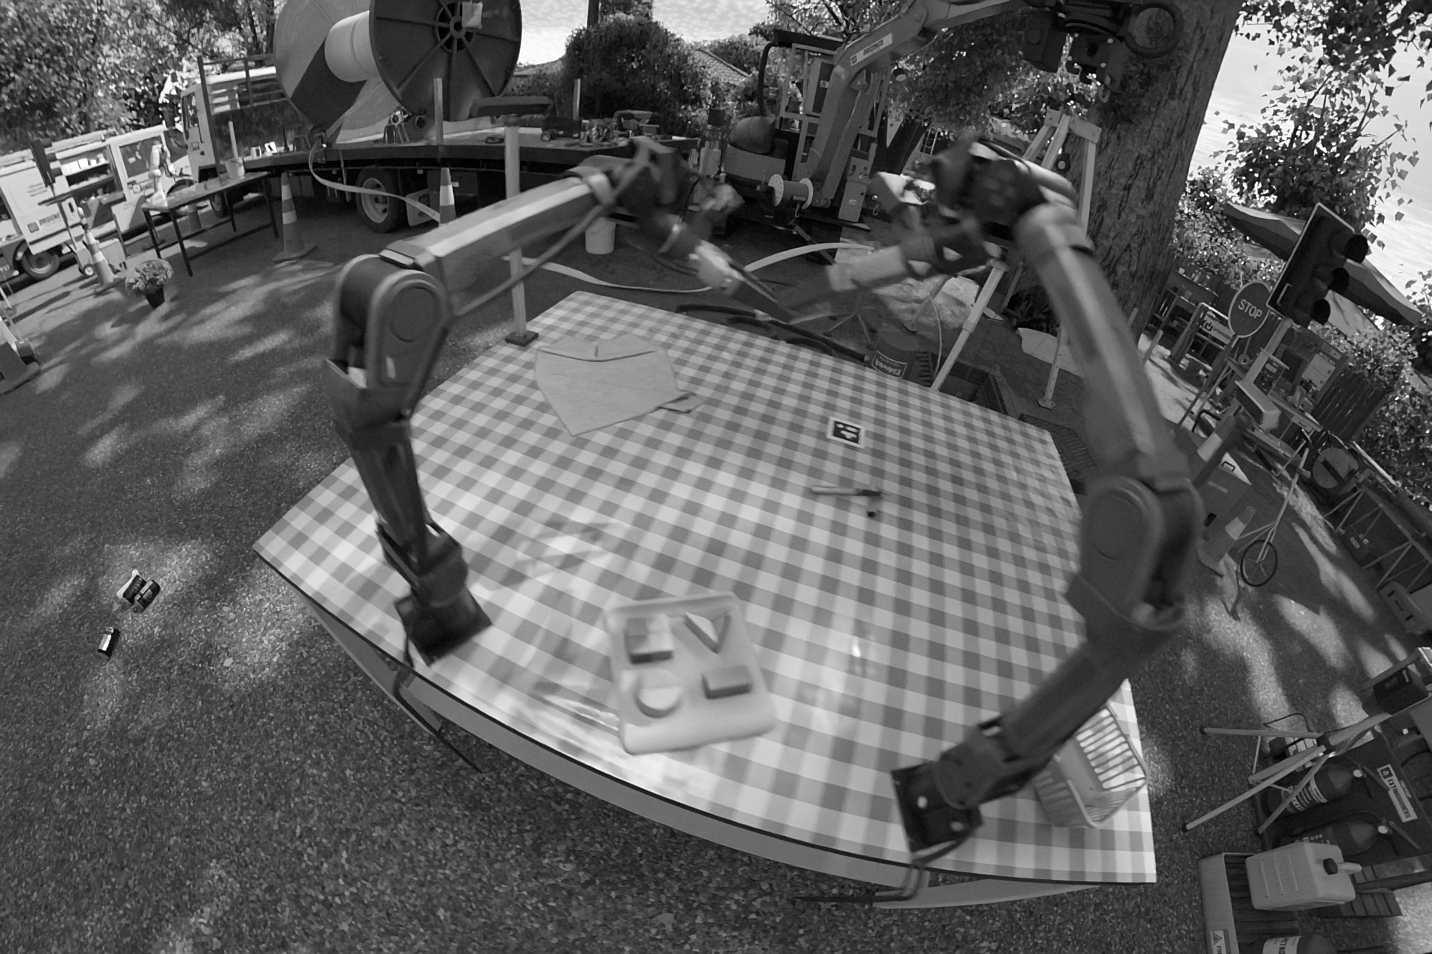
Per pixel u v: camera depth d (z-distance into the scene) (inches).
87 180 149.59
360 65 152.18
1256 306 77.19
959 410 43.24
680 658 21.33
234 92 166.47
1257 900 22.86
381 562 22.95
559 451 31.73
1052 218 11.13
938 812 15.09
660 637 21.08
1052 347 154.63
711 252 22.11
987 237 13.87
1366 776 22.68
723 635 22.53
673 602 23.41
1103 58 59.71
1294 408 106.28
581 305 49.38
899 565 27.79
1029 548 30.03
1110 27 55.31
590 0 323.60
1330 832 23.08
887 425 39.28
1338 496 112.28
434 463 29.21
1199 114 111.52
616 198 17.02
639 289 139.92
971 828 13.71
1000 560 28.89
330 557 22.41
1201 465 67.75
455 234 12.81
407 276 11.13
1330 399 124.88
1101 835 14.85
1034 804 16.61
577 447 32.27
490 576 23.68
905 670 22.36
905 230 17.22
